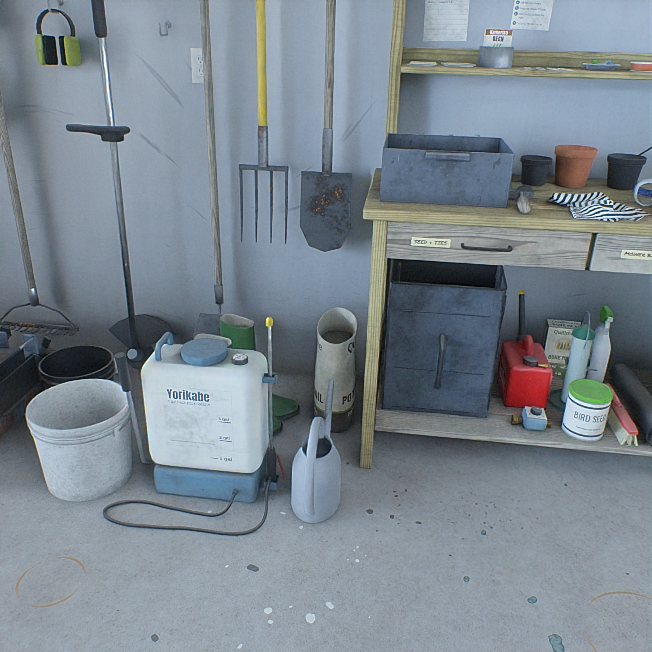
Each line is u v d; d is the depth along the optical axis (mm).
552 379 2369
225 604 1619
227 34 2191
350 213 2317
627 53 2038
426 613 1608
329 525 1885
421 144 2051
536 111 2165
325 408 2121
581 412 1982
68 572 1703
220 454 1885
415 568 1742
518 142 2213
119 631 1541
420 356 2053
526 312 2464
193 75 2257
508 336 2514
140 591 1651
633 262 1738
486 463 2175
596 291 2394
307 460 1777
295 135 2301
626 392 2191
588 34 2052
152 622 1566
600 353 2289
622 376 2270
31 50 2300
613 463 2193
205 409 1825
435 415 2127
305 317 2595
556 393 2269
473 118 2200
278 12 2142
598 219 1718
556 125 2175
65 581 1675
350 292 2524
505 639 1545
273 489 1983
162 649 1499
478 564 1761
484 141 2023
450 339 2015
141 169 2428
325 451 2027
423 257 1808
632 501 2016
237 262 2534
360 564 1750
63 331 2773
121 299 2671
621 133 2159
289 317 2604
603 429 2018
